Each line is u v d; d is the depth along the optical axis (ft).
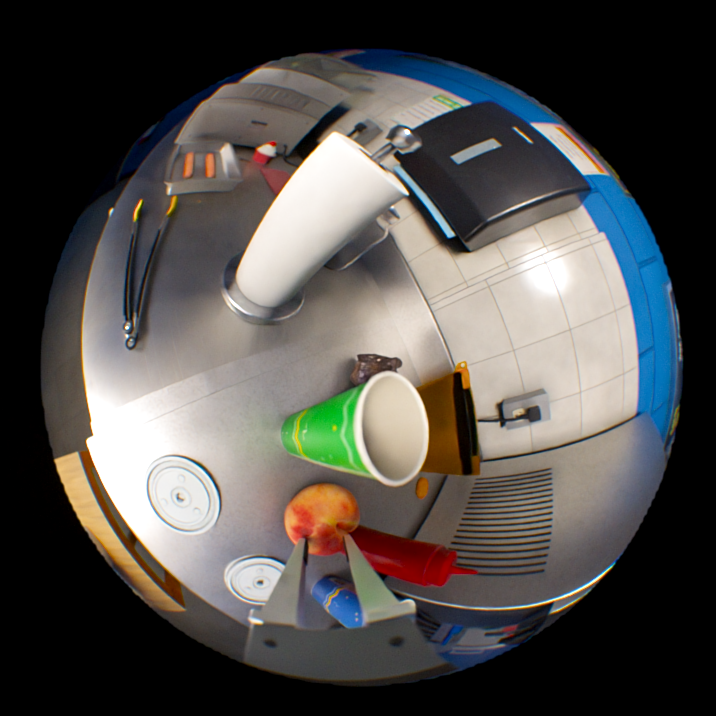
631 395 0.518
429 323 1.534
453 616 0.482
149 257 0.427
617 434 0.561
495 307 1.222
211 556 0.374
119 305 0.363
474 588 0.472
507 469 1.239
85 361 0.211
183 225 0.600
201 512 0.434
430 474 1.479
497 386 1.375
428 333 1.566
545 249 0.830
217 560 0.380
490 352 1.344
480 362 1.415
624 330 0.526
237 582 0.361
